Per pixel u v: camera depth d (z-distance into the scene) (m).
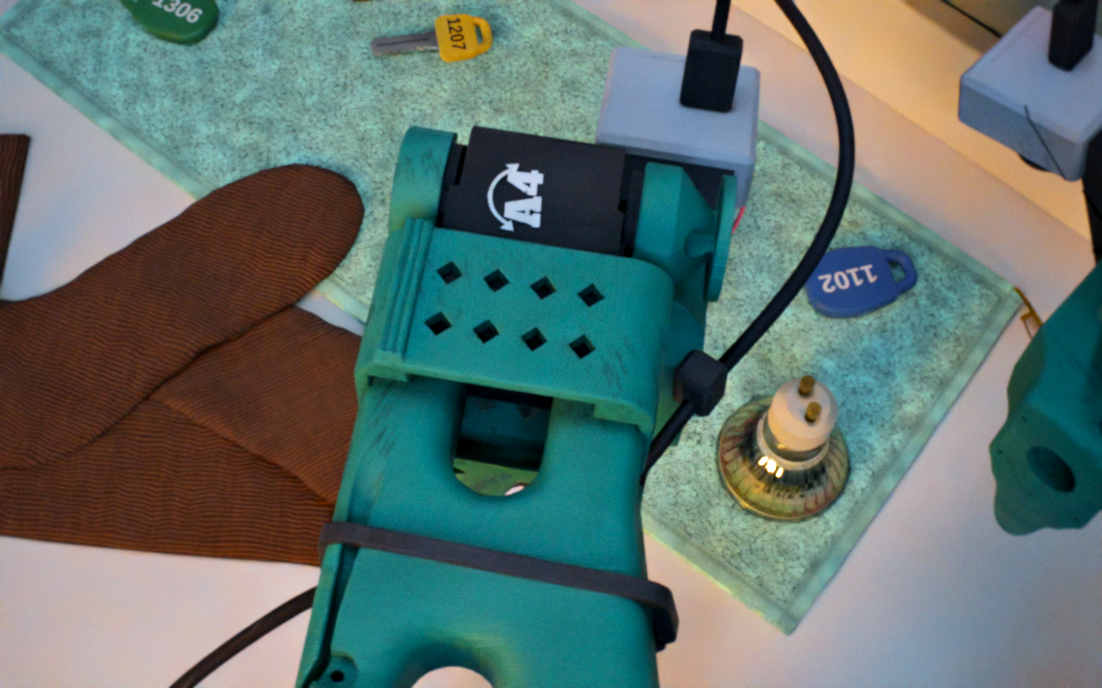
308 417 0.558
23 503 0.546
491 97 0.639
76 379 0.568
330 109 0.633
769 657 0.530
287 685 0.520
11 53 0.644
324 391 0.564
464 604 0.248
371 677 0.242
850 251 0.600
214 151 0.622
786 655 0.531
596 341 0.263
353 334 0.579
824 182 0.623
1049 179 0.609
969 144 0.629
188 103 0.633
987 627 0.537
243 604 0.534
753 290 0.597
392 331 0.261
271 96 0.636
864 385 0.578
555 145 0.286
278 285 0.590
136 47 0.647
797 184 0.622
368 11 0.659
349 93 0.638
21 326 0.580
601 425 0.264
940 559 0.549
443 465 0.261
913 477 0.565
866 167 0.632
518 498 0.258
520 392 0.281
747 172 0.344
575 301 0.266
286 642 0.528
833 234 0.305
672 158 0.344
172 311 0.579
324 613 0.247
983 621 0.538
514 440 0.285
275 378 0.572
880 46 0.625
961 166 0.634
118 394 0.565
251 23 0.655
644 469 0.309
